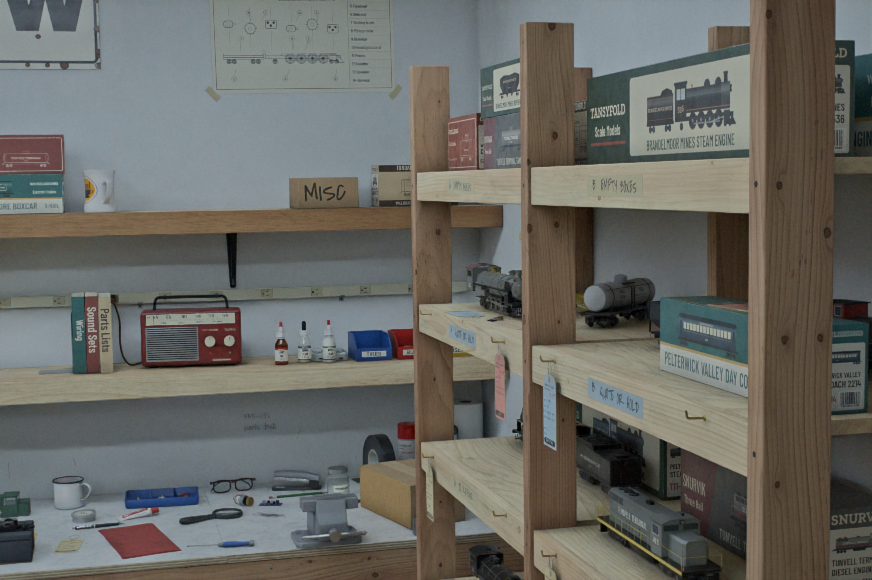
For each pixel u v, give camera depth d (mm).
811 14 1447
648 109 1969
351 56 3978
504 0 3797
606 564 2091
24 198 3607
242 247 3941
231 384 3660
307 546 3283
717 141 1754
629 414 1861
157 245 3876
